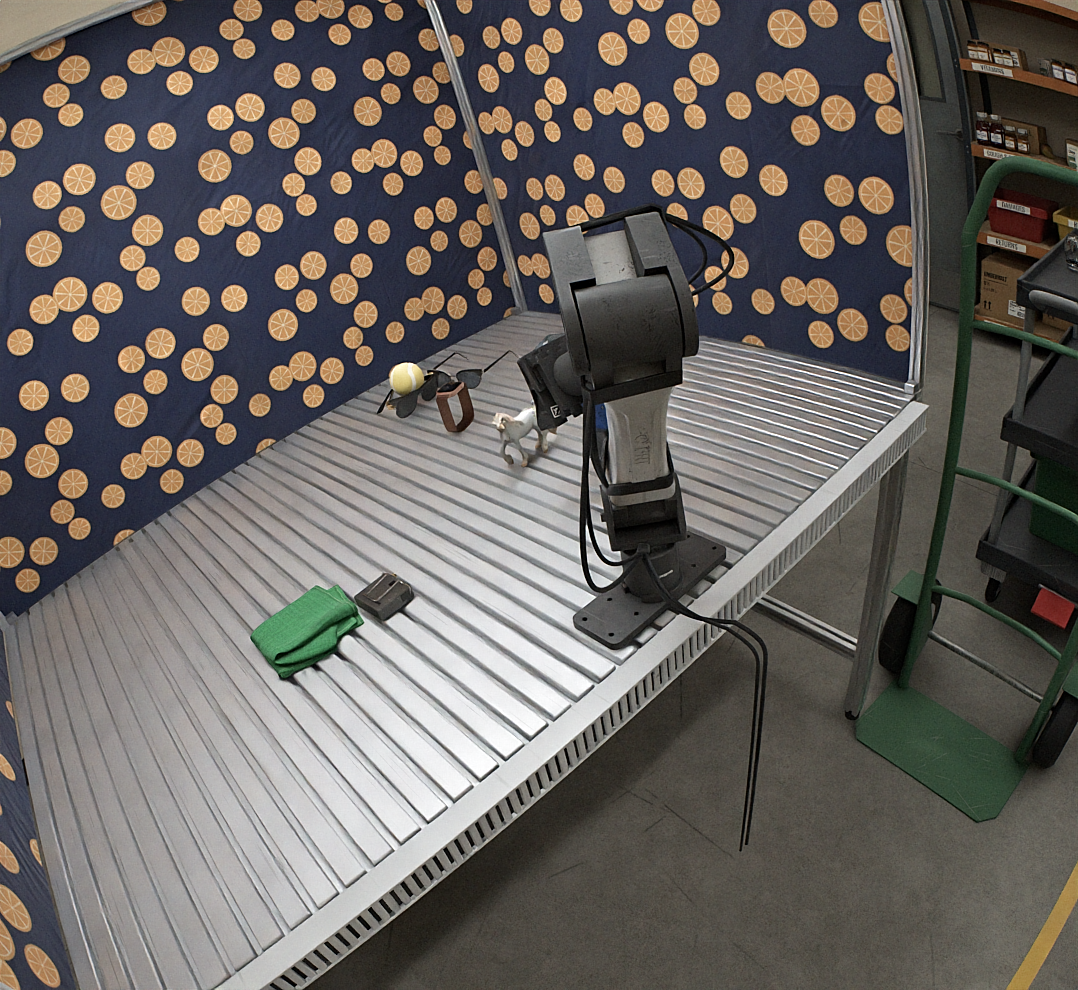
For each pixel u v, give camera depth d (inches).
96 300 41.33
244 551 43.07
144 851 28.20
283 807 27.74
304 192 45.59
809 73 26.33
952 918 41.93
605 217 17.39
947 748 51.16
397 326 55.98
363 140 45.65
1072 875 39.38
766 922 47.51
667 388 18.72
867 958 42.69
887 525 42.02
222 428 51.71
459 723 28.16
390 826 24.99
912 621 52.45
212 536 47.26
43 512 46.27
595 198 46.01
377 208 49.44
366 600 33.97
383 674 30.88
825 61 24.95
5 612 47.70
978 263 95.50
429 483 41.94
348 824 25.60
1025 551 53.12
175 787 29.81
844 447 33.17
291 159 43.61
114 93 33.99
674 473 26.29
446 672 29.91
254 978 22.12
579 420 42.42
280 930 23.21
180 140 38.50
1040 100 60.99
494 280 58.91
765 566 28.68
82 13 44.85
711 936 48.28
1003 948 38.63
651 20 30.73
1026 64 55.02
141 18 31.52
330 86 41.78
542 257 55.21
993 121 68.85
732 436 36.72
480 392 49.96
